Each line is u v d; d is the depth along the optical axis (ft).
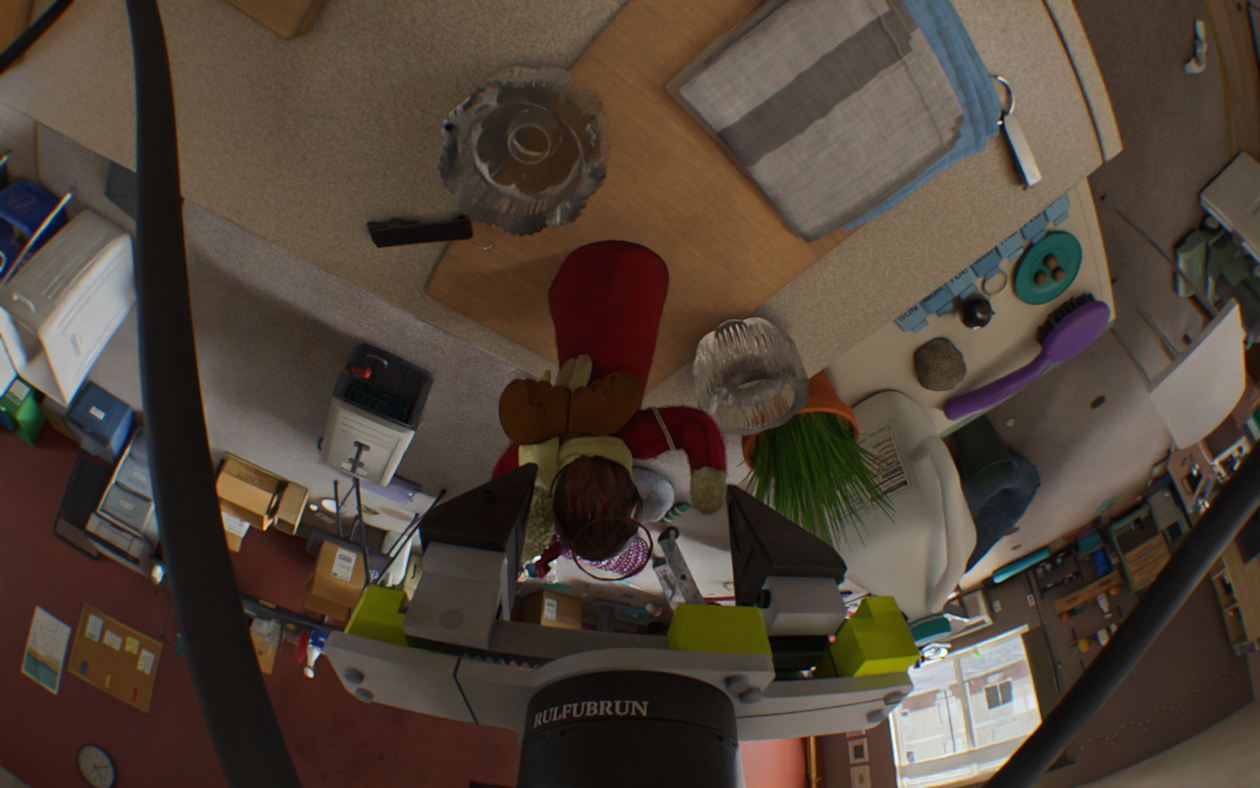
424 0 0.476
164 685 5.074
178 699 5.152
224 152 0.593
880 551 1.382
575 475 0.567
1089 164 0.593
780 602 0.409
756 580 0.462
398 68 0.555
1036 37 0.440
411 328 4.782
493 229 0.737
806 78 0.530
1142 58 1.822
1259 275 2.073
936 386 1.479
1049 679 10.151
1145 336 4.518
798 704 0.356
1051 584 11.141
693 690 0.313
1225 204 2.215
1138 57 1.838
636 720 0.280
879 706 0.375
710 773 0.259
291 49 0.486
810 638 0.425
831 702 0.359
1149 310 4.142
